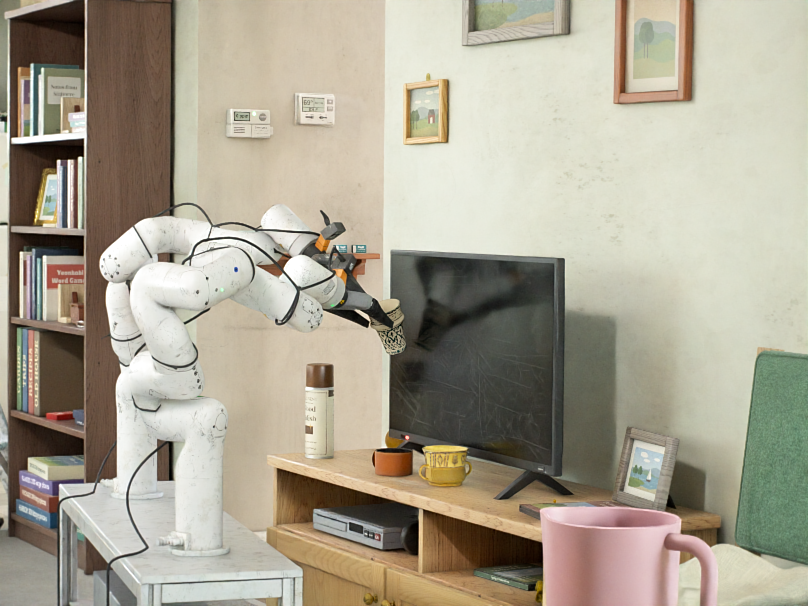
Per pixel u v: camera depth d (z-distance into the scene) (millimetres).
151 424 3939
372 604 4101
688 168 3826
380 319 4242
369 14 6232
